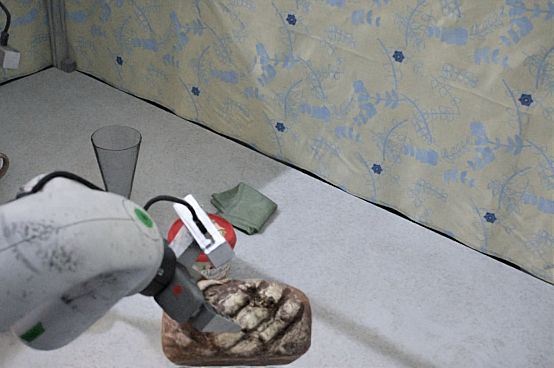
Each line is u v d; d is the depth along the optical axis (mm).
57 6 1829
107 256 508
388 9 1311
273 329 791
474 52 1252
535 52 1183
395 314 1234
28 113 1711
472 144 1324
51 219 491
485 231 1377
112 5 1740
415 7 1281
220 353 787
